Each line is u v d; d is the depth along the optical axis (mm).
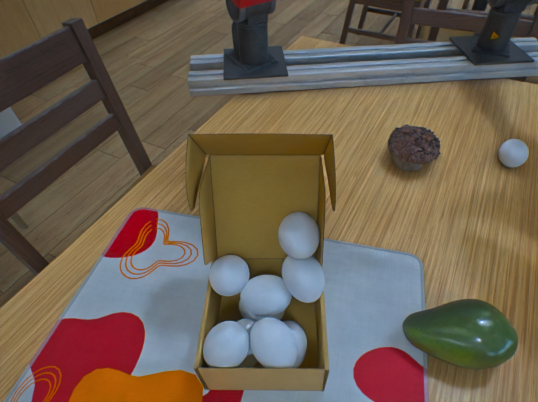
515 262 512
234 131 719
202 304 469
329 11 3075
